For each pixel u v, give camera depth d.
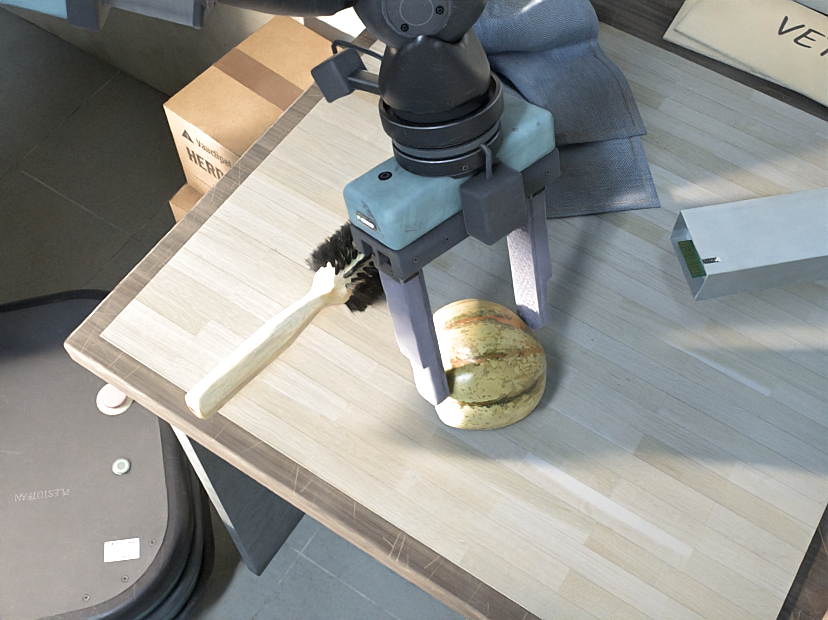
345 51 0.565
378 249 0.540
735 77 0.891
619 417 0.710
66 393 1.246
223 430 0.704
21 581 1.119
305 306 0.712
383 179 0.531
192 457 0.997
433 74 0.473
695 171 0.831
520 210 0.541
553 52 0.901
